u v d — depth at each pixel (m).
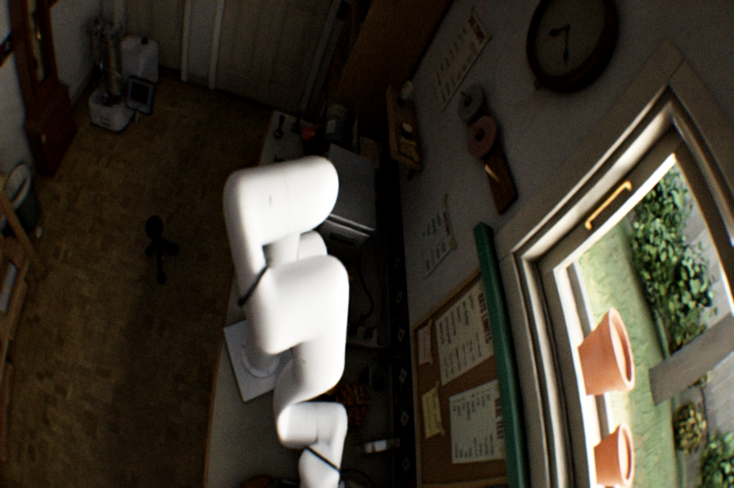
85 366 1.055
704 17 0.155
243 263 0.329
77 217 1.290
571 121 0.481
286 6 1.880
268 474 0.708
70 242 1.212
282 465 0.737
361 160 0.962
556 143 0.517
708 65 0.173
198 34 1.909
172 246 1.584
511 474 0.433
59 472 0.708
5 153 0.686
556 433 0.421
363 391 0.857
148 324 1.377
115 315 1.274
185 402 1.333
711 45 0.156
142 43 1.663
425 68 1.183
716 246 0.208
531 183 0.576
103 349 1.161
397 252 1.138
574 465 0.396
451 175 0.880
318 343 0.390
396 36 1.160
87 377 1.042
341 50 1.982
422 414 0.779
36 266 0.922
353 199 0.872
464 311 0.705
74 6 1.011
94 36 1.121
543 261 0.575
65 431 0.833
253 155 2.233
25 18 0.446
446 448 0.657
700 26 0.169
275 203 0.356
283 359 0.861
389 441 0.763
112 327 1.239
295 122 1.322
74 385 0.970
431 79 1.112
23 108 0.791
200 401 1.381
